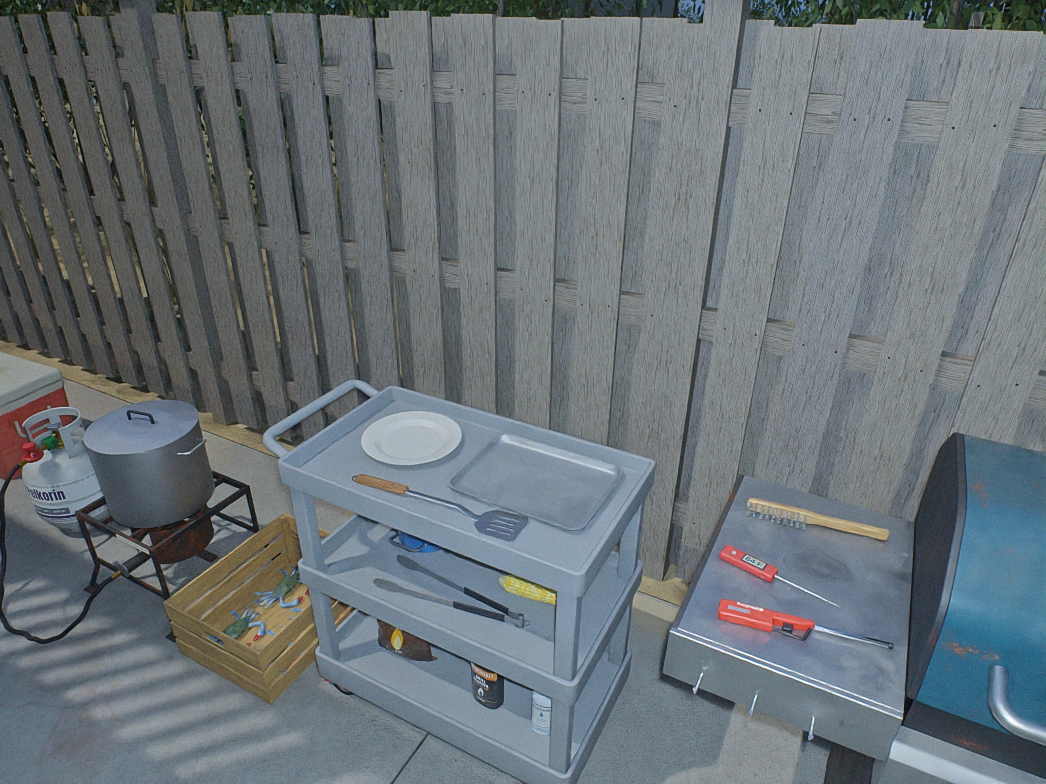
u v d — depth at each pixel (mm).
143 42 2596
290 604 2353
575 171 2072
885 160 1633
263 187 2621
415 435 1817
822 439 2007
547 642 1630
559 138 2004
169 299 3211
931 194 1618
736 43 1671
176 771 1845
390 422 1850
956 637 977
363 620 2108
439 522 1452
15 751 1881
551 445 1786
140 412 2185
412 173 2278
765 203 1802
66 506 2572
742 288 1926
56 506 2563
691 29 1710
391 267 2513
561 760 1630
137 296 3316
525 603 1738
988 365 1713
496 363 2462
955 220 1617
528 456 1743
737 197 1829
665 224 1952
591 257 2103
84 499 2596
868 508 2023
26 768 1838
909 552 1320
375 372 2758
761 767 1883
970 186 1574
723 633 1141
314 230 2590
